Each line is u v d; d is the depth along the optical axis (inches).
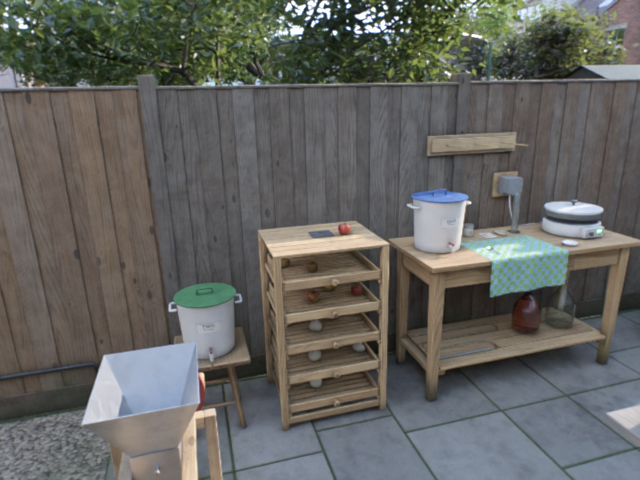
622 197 134.45
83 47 149.78
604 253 107.84
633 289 146.06
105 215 96.67
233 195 103.18
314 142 104.76
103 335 103.67
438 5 125.83
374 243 91.90
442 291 97.48
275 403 106.00
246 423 99.59
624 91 124.49
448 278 97.51
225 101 97.32
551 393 107.24
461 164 116.46
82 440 95.99
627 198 135.09
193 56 196.21
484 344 112.66
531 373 115.19
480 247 105.38
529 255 99.27
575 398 105.16
